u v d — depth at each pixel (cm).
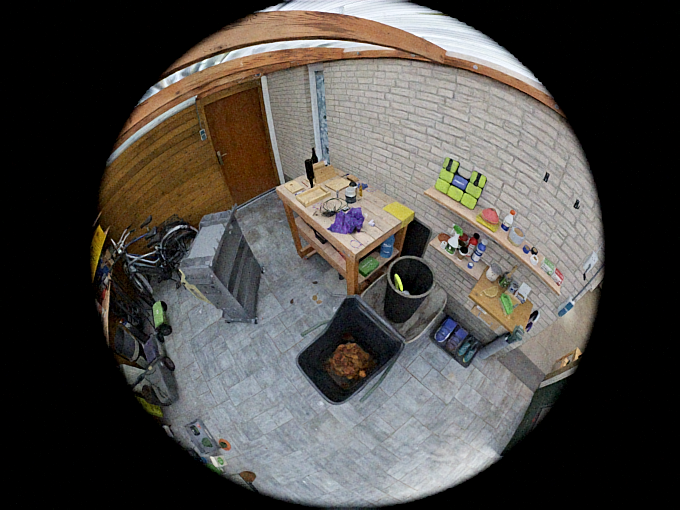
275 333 197.8
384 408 146.7
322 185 186.8
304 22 27.5
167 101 56.1
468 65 60.5
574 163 44.4
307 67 159.7
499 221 106.9
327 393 126.6
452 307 191.8
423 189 151.0
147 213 204.0
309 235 209.1
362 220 147.8
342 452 117.3
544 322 100.3
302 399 153.7
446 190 123.5
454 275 170.0
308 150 247.3
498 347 139.8
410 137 131.7
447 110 96.2
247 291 189.9
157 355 139.9
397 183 168.8
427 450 110.0
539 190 75.3
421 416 137.1
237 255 201.0
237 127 248.8
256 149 297.1
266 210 331.8
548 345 150.8
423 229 171.5
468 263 132.9
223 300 163.0
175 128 171.5
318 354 161.4
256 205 343.5
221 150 254.4
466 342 172.9
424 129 118.6
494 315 107.5
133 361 123.1
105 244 143.6
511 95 56.4
